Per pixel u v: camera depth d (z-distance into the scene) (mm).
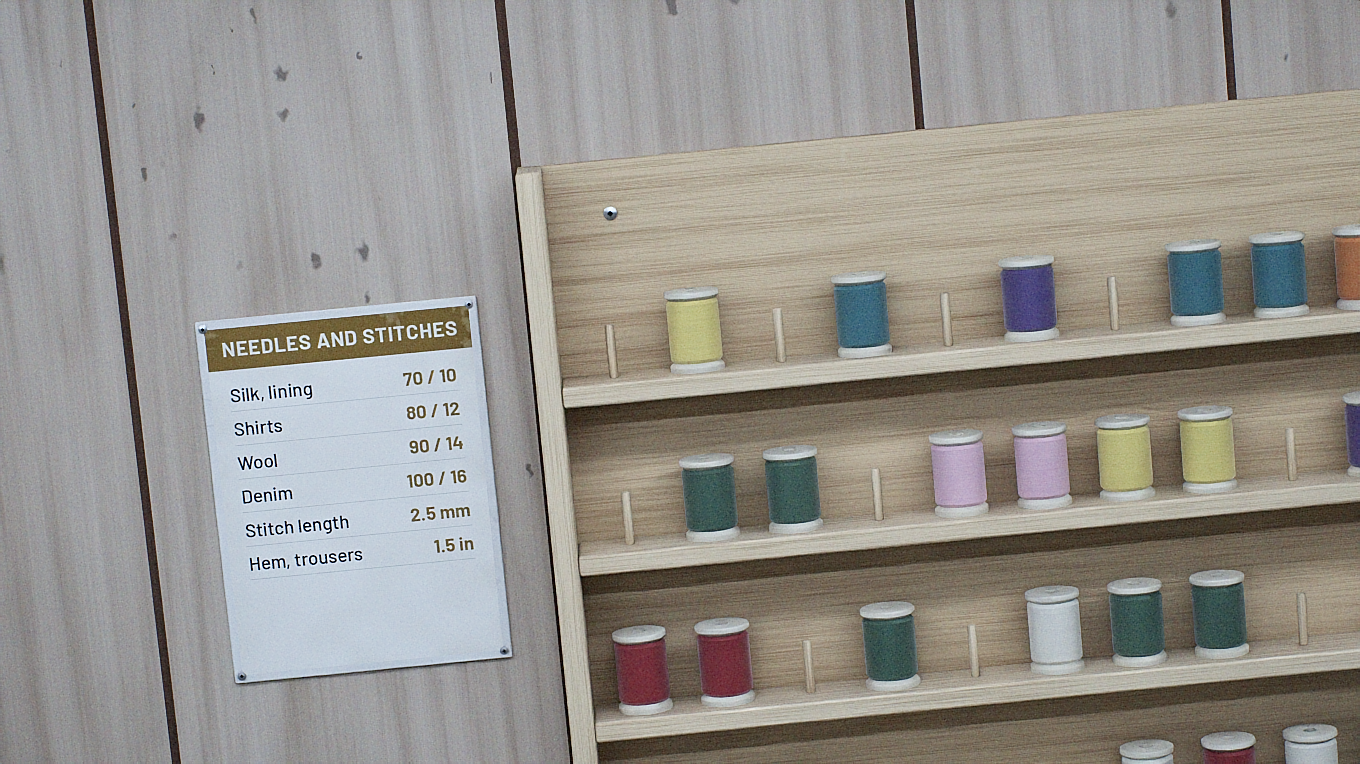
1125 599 1781
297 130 1779
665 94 1783
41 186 1779
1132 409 1802
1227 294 1795
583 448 1796
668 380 1747
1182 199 1787
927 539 1763
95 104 1774
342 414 1798
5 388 1793
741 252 1784
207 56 1772
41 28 1768
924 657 1817
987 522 1762
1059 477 1771
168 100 1775
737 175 1778
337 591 1811
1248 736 1805
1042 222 1787
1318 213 1791
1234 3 1786
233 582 1808
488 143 1783
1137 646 1783
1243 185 1787
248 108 1777
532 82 1780
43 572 1808
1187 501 1764
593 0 1775
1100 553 1813
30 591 1809
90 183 1780
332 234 1788
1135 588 1778
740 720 1773
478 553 1810
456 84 1779
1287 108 1782
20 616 1811
